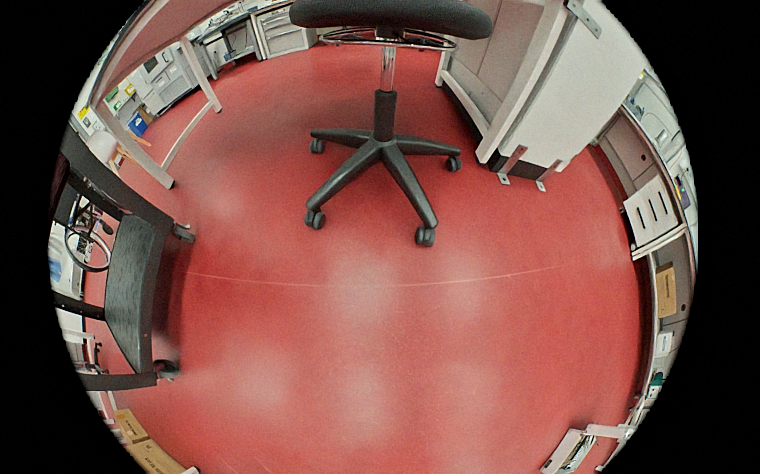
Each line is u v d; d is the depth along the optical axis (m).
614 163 0.730
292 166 0.589
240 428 0.254
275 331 0.396
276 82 0.934
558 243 0.496
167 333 0.335
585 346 0.322
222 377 0.321
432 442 0.275
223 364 0.339
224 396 0.295
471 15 0.083
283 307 0.421
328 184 0.434
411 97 0.786
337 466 0.236
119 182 0.125
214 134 0.722
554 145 0.398
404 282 0.452
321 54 1.196
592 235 0.517
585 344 0.326
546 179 0.621
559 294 0.423
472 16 0.084
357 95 0.782
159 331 0.329
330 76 0.908
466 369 0.363
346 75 0.908
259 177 0.574
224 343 0.366
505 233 0.507
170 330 0.343
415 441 0.281
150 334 0.206
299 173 0.576
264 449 0.233
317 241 0.488
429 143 0.480
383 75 0.280
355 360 0.379
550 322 0.389
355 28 0.230
